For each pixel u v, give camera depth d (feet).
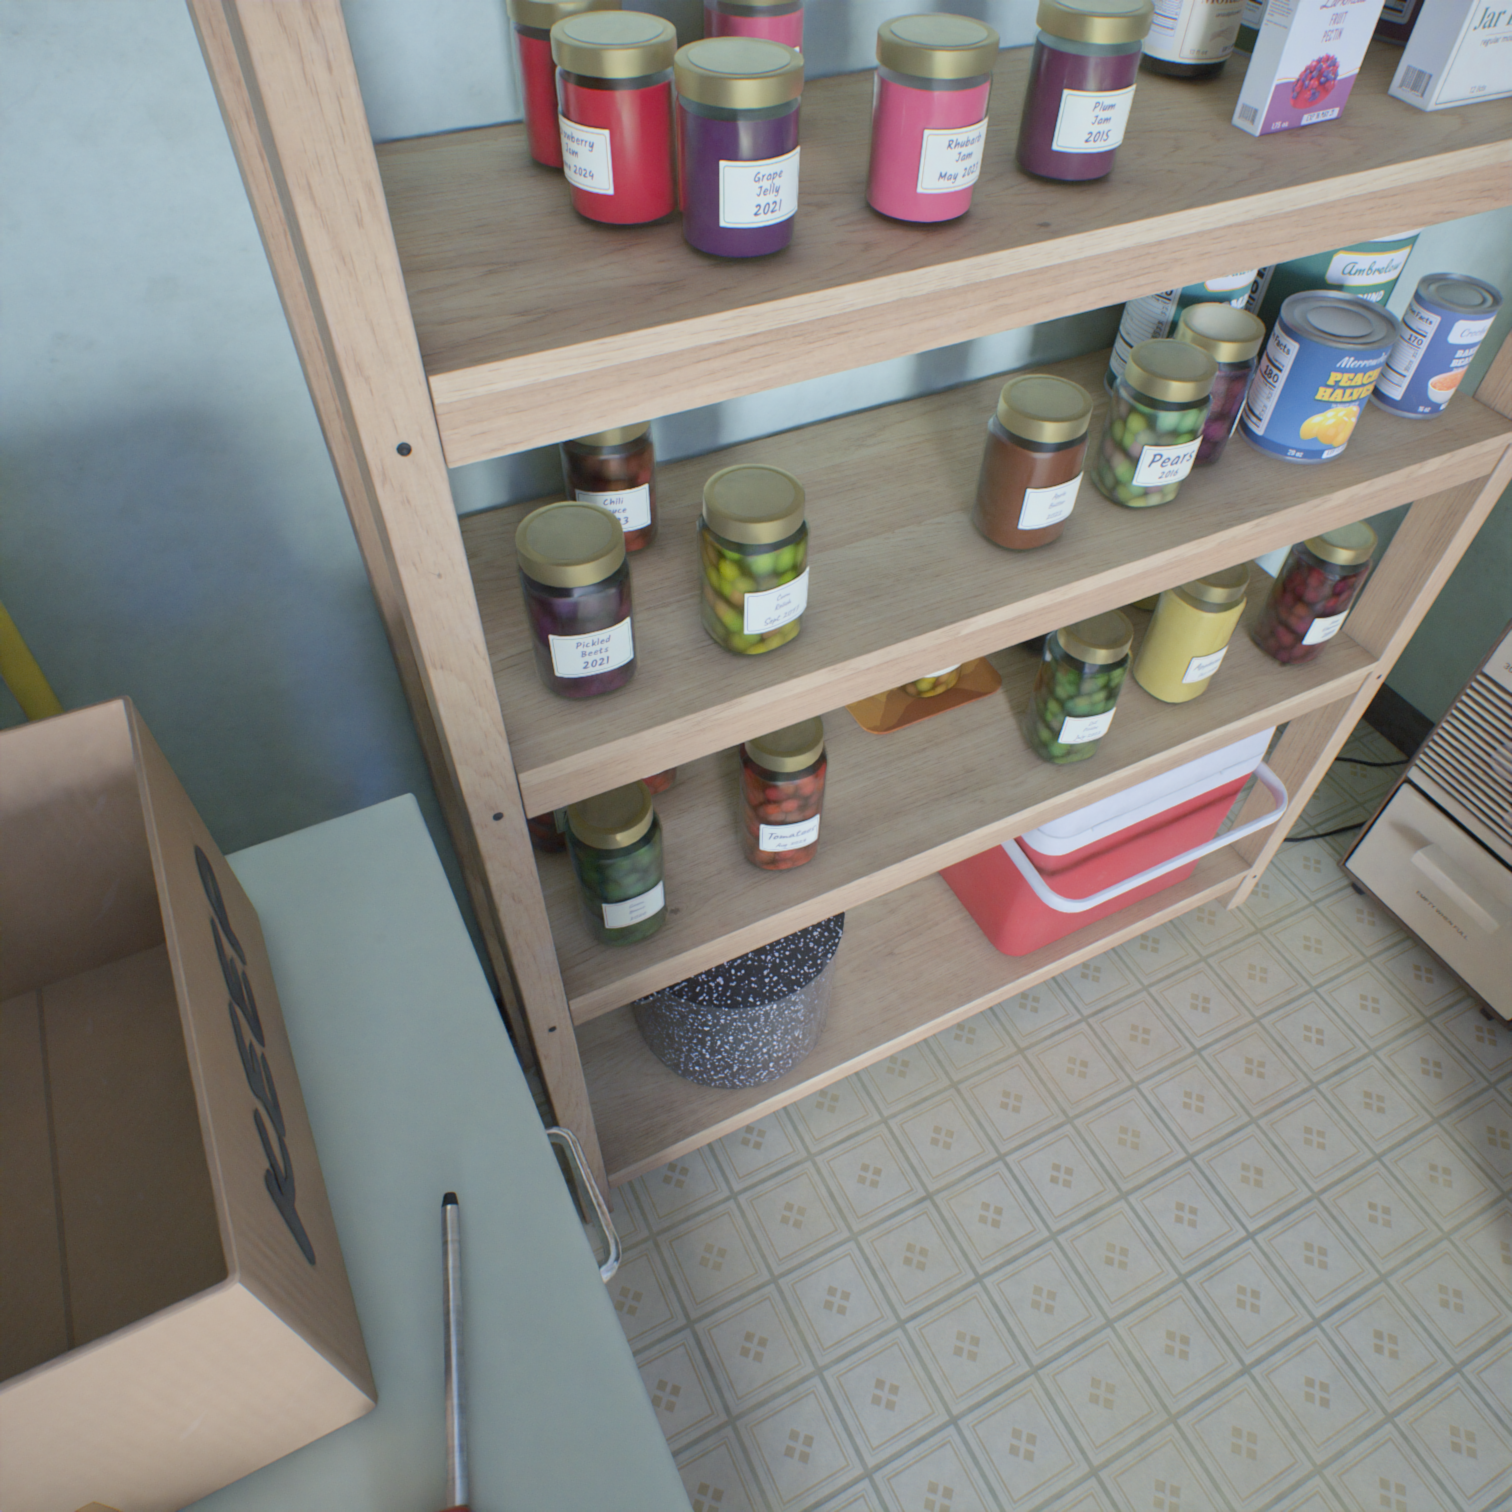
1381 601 4.283
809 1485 4.027
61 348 2.397
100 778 1.807
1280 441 3.389
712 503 2.515
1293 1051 5.222
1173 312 3.333
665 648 2.790
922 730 4.063
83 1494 1.358
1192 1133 4.944
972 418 3.536
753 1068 4.470
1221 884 5.392
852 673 2.844
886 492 3.258
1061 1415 4.196
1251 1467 4.100
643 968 3.374
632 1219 4.633
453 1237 1.754
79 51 2.072
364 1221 1.817
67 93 2.106
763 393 3.348
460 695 2.256
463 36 2.343
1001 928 4.958
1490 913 4.905
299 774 3.536
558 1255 1.790
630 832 3.035
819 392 3.445
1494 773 4.779
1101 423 3.537
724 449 3.426
